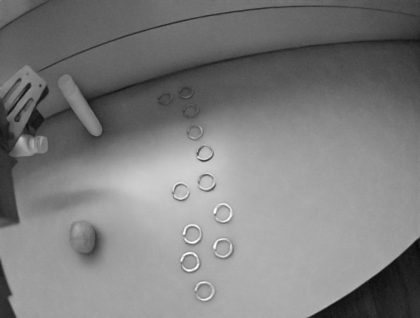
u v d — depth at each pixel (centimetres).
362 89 47.7
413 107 46.0
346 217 35.6
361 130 42.9
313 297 30.3
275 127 43.2
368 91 47.6
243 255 33.8
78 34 33.3
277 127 43.2
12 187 11.9
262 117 44.1
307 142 41.8
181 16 38.0
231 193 38.1
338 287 30.6
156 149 41.6
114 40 37.5
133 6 33.1
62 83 31.5
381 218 34.9
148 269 33.0
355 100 46.2
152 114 44.8
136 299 30.8
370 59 52.9
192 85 47.7
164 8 35.5
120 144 42.2
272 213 36.5
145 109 45.3
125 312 29.8
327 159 40.3
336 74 49.5
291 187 38.2
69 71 38.7
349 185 38.0
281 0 40.0
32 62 33.1
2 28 24.5
